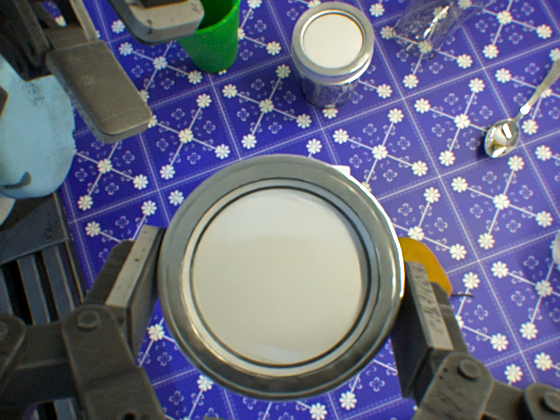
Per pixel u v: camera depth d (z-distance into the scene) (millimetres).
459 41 501
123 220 482
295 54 415
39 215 439
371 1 515
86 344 103
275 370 136
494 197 467
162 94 507
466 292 450
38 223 438
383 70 499
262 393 133
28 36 167
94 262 475
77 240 481
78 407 111
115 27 526
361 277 140
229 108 500
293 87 501
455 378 110
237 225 141
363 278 140
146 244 135
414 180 474
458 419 101
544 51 493
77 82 166
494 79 490
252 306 139
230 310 139
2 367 95
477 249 458
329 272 140
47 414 433
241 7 522
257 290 139
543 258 453
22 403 108
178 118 501
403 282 136
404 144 482
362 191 137
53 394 110
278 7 520
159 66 514
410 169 477
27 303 460
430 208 468
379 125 487
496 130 477
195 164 490
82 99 164
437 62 497
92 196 489
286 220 141
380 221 137
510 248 456
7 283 440
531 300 446
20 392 106
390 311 135
